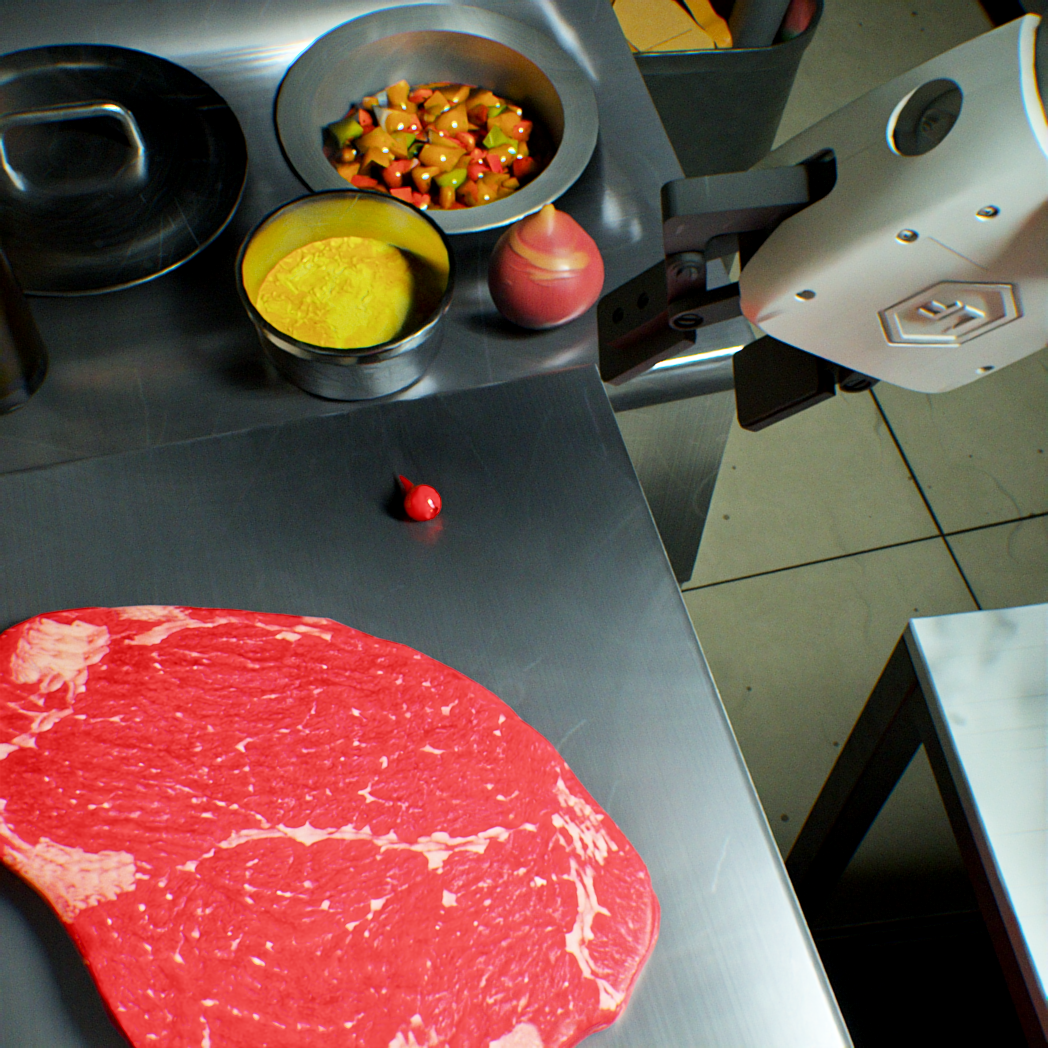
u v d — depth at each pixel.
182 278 0.788
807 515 1.673
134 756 0.561
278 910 0.532
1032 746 0.781
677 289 0.459
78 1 0.896
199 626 0.592
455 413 0.674
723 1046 0.531
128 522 0.636
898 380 0.478
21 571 0.622
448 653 0.609
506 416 0.674
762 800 1.489
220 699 0.576
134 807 0.549
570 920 0.535
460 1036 0.512
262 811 0.552
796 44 1.348
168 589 0.620
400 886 0.537
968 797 0.769
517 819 0.554
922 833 1.479
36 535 0.631
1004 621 0.820
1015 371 1.795
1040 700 0.796
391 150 0.868
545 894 0.539
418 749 0.565
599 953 0.529
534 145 0.898
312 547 0.633
